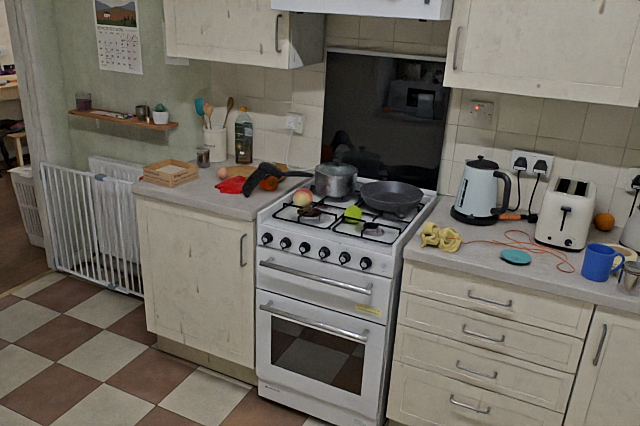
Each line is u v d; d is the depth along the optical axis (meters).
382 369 2.064
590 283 1.640
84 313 2.953
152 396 2.382
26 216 3.584
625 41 1.593
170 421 2.251
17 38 2.844
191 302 2.383
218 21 2.161
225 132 2.592
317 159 2.528
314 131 2.487
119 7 2.737
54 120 3.096
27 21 2.814
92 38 2.891
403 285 1.885
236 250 2.170
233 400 2.380
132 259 3.195
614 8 1.578
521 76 1.745
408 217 2.165
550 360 1.740
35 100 2.960
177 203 2.200
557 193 1.819
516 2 1.683
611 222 1.988
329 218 2.121
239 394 2.417
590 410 1.740
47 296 3.095
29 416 2.244
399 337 1.964
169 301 2.444
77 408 2.297
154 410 2.305
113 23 2.787
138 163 3.044
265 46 2.107
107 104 2.999
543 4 1.653
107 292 3.161
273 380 2.276
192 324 2.427
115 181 2.823
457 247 1.794
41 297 3.083
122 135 3.027
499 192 2.210
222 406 2.343
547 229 1.845
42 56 2.946
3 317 2.887
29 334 2.759
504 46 1.738
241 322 2.290
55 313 2.941
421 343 1.935
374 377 2.037
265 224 2.049
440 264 1.779
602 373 1.683
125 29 2.766
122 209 3.093
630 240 1.833
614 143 1.971
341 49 2.276
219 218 2.150
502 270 1.696
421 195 2.190
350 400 2.127
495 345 1.808
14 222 4.007
